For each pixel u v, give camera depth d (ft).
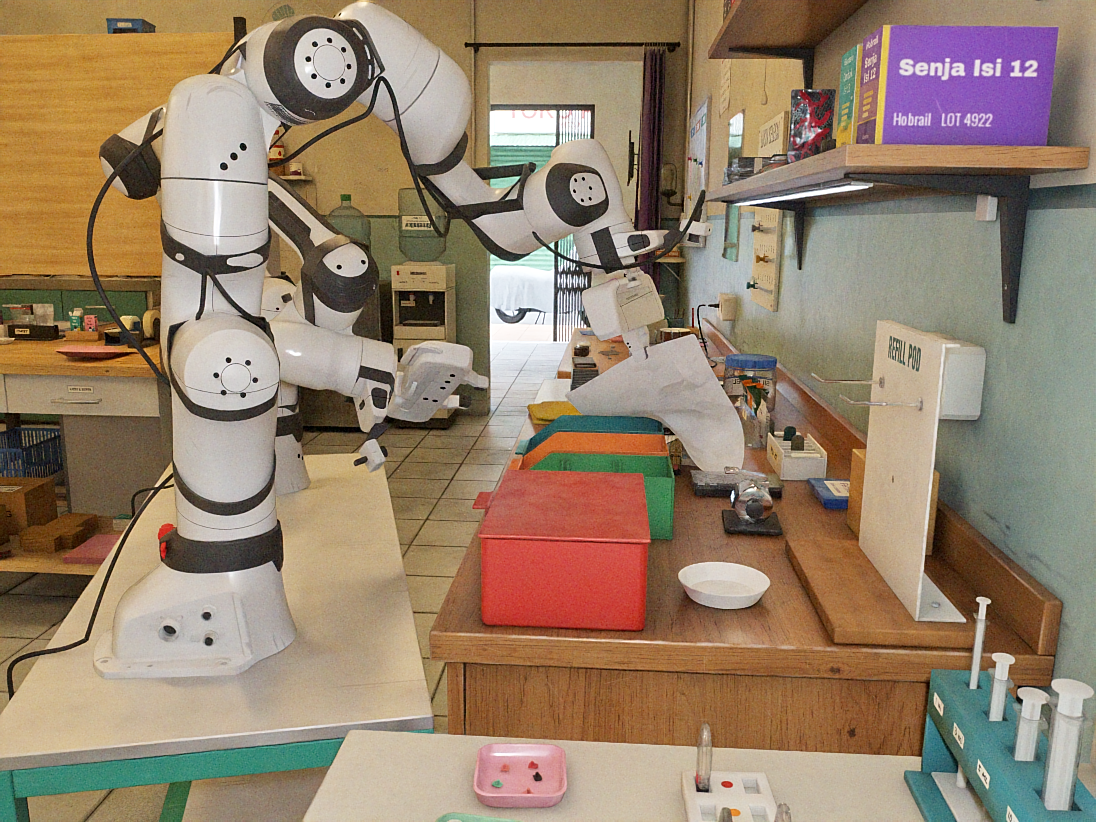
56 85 9.683
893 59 2.537
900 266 4.141
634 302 4.336
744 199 5.653
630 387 4.491
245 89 3.169
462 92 3.598
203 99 3.068
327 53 3.057
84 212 9.933
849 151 2.536
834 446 5.065
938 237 3.661
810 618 2.855
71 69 9.638
